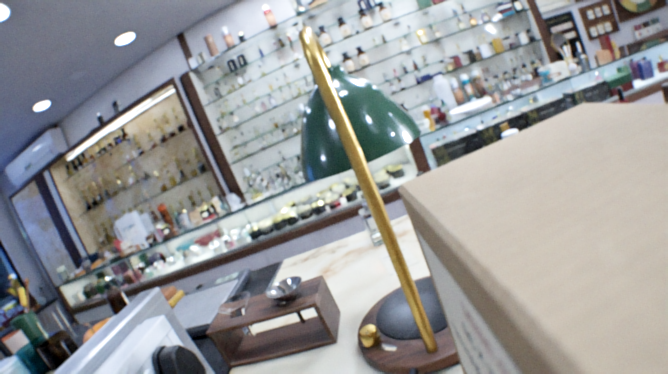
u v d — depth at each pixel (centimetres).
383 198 191.5
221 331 39.6
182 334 33.9
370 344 32.3
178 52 326.1
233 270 212.0
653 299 5.1
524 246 9.2
